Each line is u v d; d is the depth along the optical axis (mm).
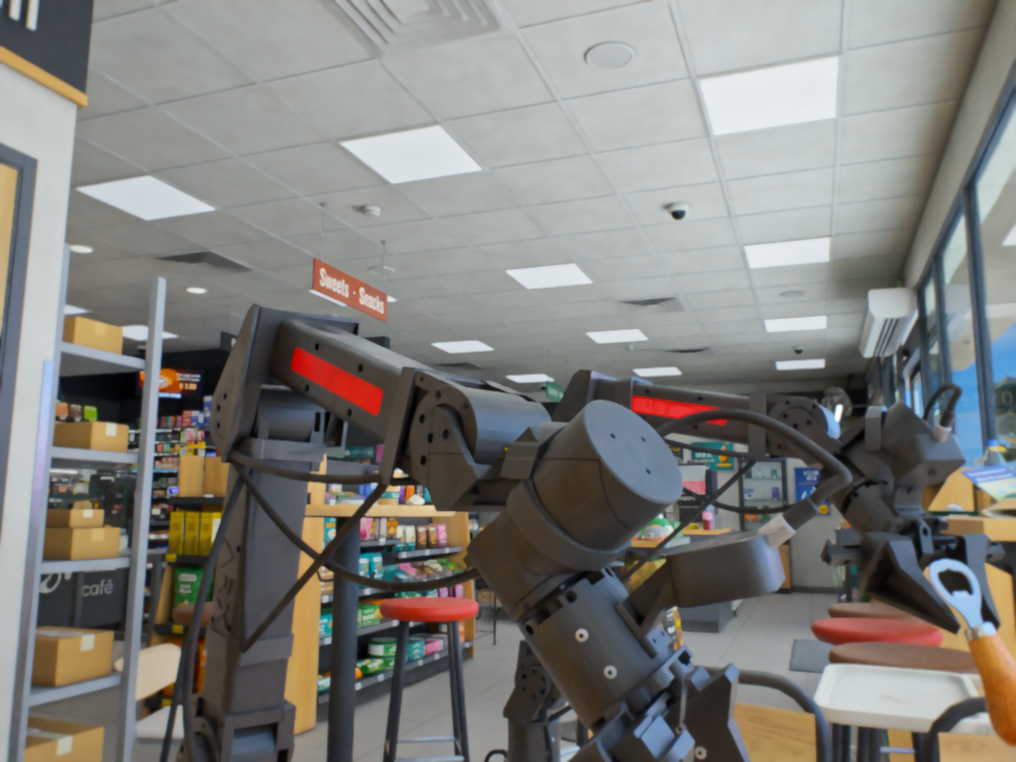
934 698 1363
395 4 3034
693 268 6335
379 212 5134
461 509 450
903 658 1779
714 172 4540
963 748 1050
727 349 9482
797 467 11381
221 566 643
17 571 2331
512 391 498
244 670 623
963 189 3786
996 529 1587
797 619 8312
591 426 384
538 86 3634
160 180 4693
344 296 5216
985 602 662
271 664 638
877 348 6742
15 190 2383
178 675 2583
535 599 403
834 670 1564
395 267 6372
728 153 4298
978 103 3380
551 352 9747
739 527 11550
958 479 3073
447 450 439
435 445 446
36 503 2395
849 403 10771
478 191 4838
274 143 4223
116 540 2770
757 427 825
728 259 6102
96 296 7322
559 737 928
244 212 5212
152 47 3351
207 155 4373
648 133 4078
